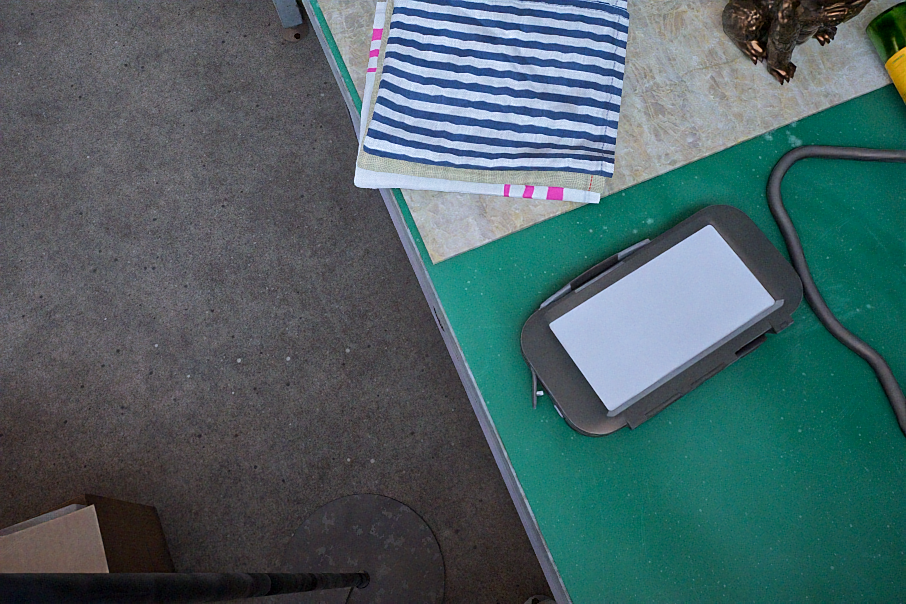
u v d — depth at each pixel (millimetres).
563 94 503
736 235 460
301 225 1392
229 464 1243
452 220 487
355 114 526
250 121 1473
